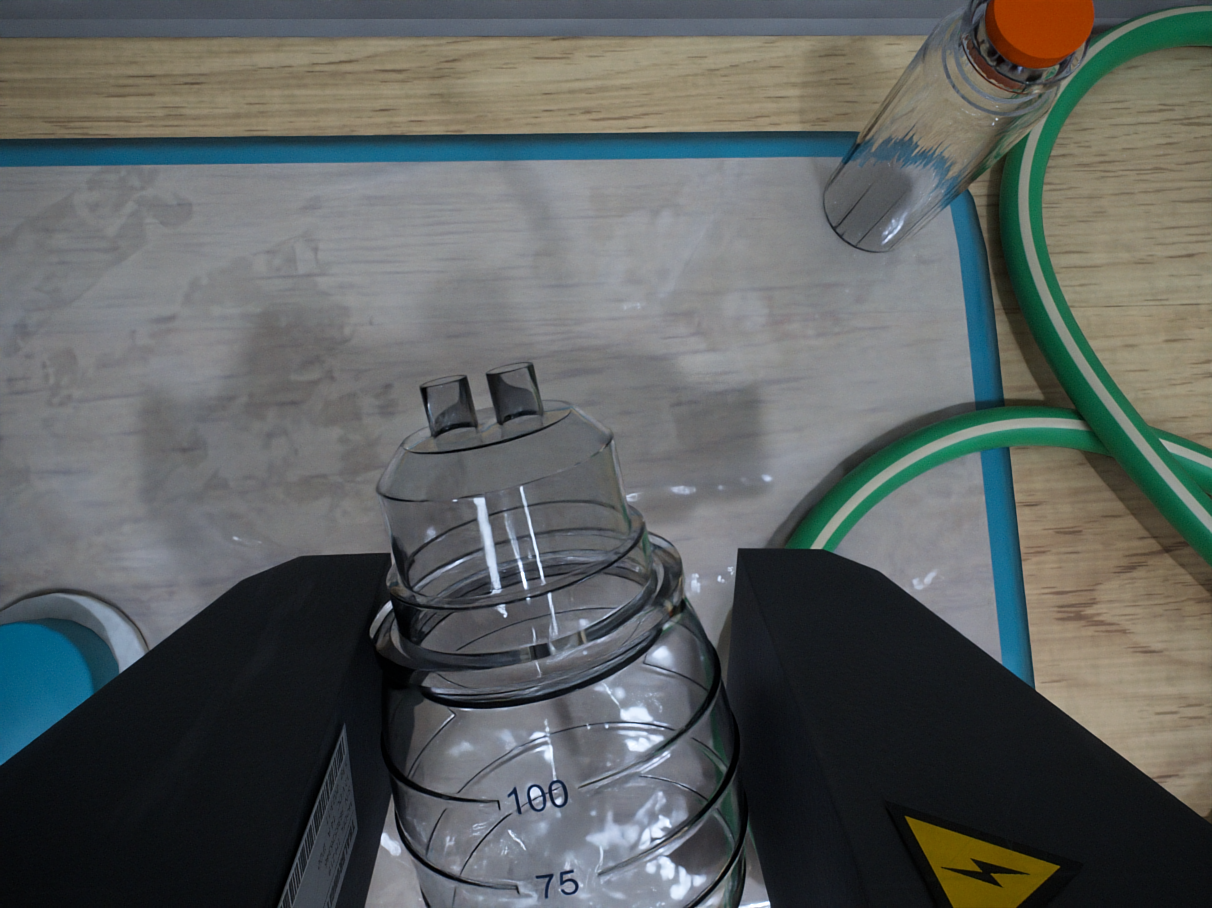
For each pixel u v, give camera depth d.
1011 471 0.238
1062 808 0.064
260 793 0.064
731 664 0.103
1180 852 0.061
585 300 0.237
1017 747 0.070
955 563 0.233
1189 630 0.235
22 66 0.237
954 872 0.058
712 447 0.234
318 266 0.234
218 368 0.228
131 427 0.225
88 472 0.222
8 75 0.236
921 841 0.061
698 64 0.250
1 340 0.226
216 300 0.231
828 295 0.242
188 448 0.225
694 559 0.229
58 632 0.200
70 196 0.232
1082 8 0.160
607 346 0.236
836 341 0.240
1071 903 0.057
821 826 0.067
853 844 0.061
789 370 0.238
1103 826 0.063
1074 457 0.240
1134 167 0.254
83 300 0.229
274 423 0.227
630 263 0.240
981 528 0.235
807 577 0.093
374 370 0.231
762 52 0.251
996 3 0.160
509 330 0.235
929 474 0.236
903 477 0.225
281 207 0.236
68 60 0.238
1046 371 0.243
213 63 0.241
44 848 0.060
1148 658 0.233
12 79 0.236
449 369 0.232
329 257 0.234
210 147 0.237
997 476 0.238
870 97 0.252
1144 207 0.252
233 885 0.057
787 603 0.089
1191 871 0.059
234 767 0.067
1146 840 0.062
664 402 0.235
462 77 0.245
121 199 0.233
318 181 0.237
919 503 0.235
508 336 0.234
